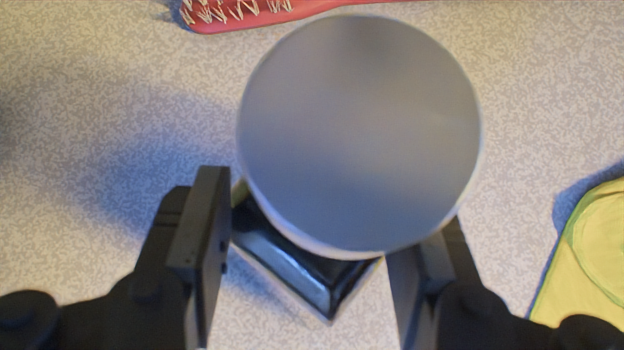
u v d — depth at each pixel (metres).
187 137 0.267
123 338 0.078
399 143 0.084
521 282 0.258
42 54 0.273
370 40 0.087
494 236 0.262
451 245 0.110
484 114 0.274
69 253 0.254
